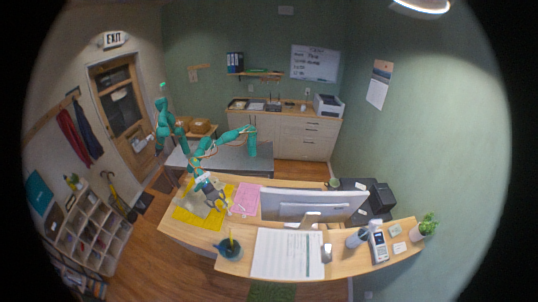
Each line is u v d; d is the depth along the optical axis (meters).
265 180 1.104
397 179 0.708
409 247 0.326
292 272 0.374
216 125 2.519
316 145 2.102
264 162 1.362
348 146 1.605
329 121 1.830
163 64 1.854
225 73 1.976
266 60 1.808
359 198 0.515
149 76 1.620
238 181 1.089
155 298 0.527
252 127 1.251
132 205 1.396
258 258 0.423
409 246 0.330
